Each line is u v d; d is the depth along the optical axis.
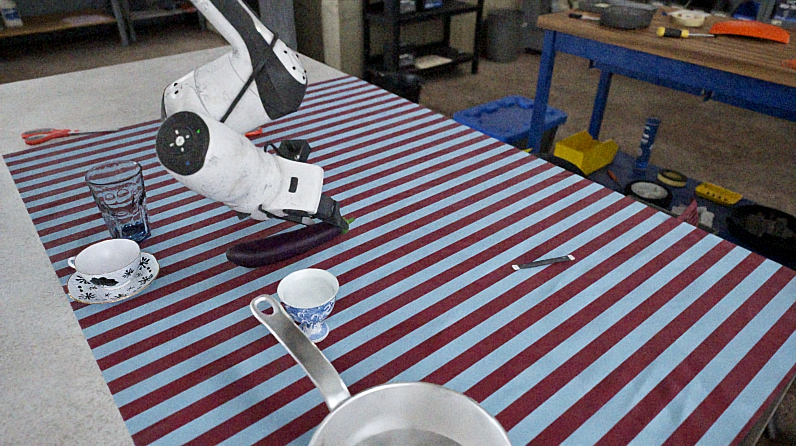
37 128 1.337
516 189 1.108
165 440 0.613
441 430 0.613
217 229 0.972
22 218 0.996
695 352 0.736
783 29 1.996
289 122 1.386
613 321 0.785
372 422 0.604
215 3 0.596
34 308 0.794
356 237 0.956
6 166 1.167
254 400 0.661
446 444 0.606
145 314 0.785
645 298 0.829
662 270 0.888
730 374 0.704
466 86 3.984
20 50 4.617
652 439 0.622
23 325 0.765
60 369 0.699
